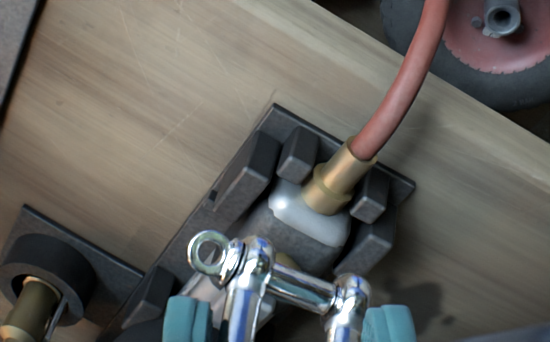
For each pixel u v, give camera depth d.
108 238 0.388
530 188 0.338
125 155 0.359
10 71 0.341
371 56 0.331
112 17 0.324
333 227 0.321
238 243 0.223
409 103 0.302
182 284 0.390
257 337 0.383
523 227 0.349
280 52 0.321
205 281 0.348
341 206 0.321
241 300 0.211
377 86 0.323
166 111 0.343
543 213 0.343
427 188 0.344
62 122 0.355
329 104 0.330
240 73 0.329
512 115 1.021
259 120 0.339
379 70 0.326
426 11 0.319
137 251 0.389
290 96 0.331
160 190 0.366
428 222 0.354
